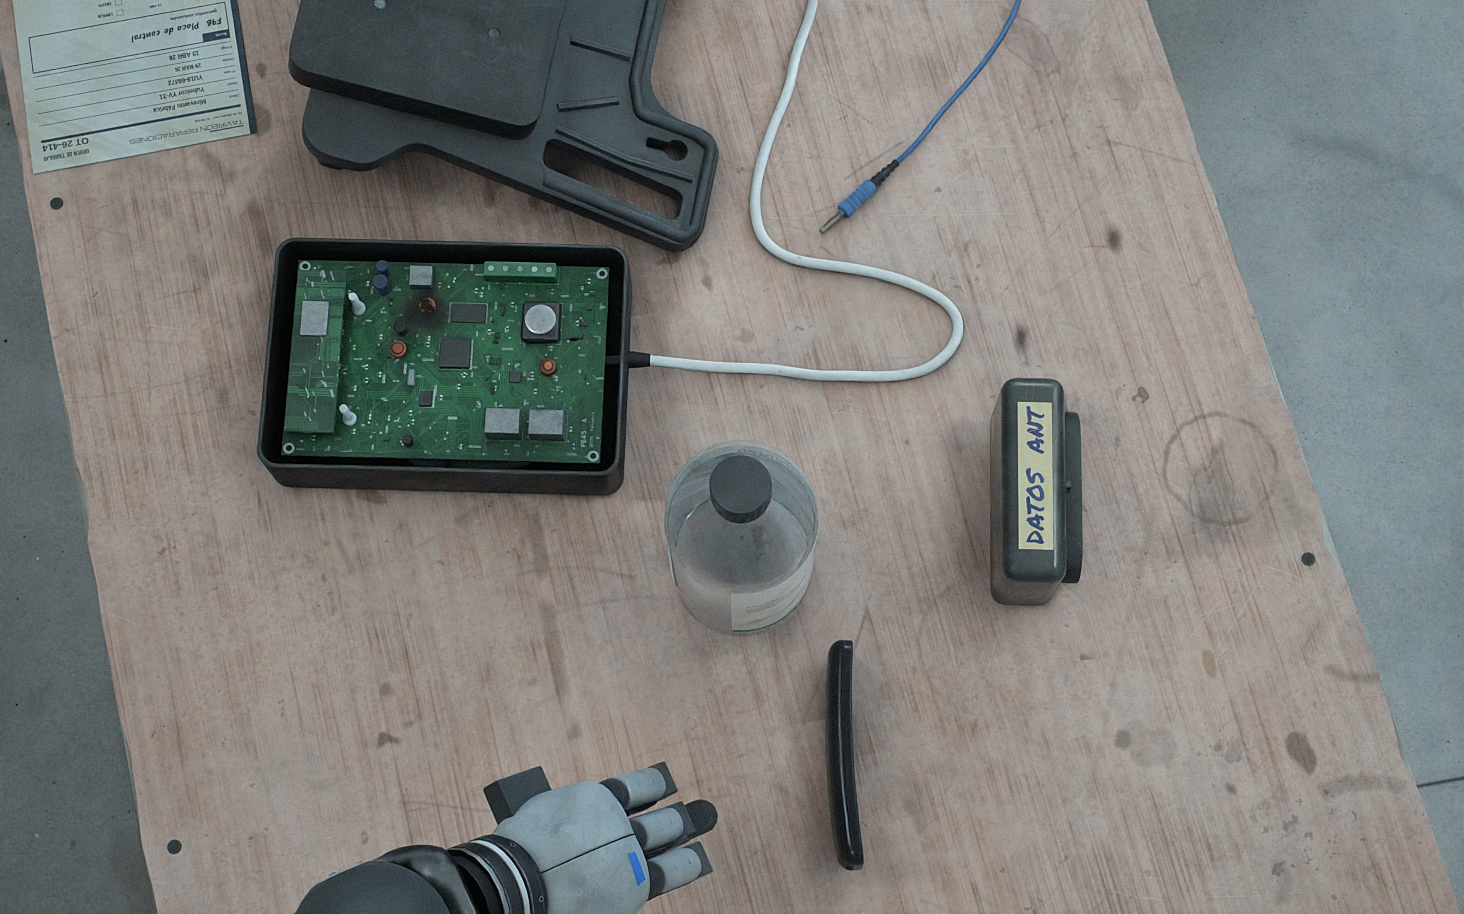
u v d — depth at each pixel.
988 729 1.286
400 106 1.319
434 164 1.389
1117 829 1.269
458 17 1.323
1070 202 1.379
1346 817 1.270
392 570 1.316
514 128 1.322
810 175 1.385
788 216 1.377
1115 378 1.346
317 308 1.305
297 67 1.294
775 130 1.388
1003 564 1.239
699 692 1.294
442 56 1.315
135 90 1.404
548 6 1.339
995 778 1.278
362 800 1.277
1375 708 1.288
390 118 1.326
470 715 1.291
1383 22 2.317
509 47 1.327
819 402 1.343
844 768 1.230
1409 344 2.216
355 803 1.277
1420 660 2.126
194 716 1.292
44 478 2.189
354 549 1.320
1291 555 1.314
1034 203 1.379
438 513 1.325
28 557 2.166
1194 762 1.280
